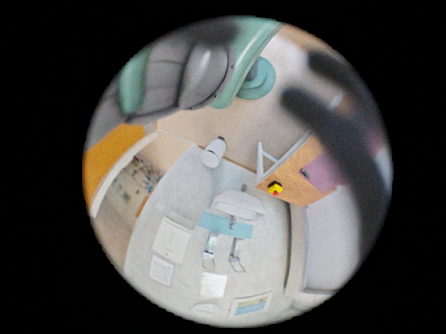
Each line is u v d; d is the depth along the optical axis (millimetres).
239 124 924
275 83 493
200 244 542
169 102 61
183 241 426
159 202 573
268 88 529
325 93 332
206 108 816
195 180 907
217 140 1058
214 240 559
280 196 621
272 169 468
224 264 486
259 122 859
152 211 491
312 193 521
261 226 886
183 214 642
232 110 809
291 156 351
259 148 890
